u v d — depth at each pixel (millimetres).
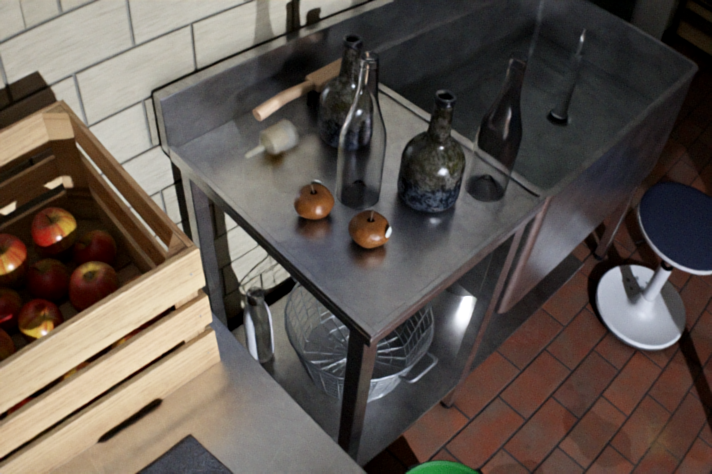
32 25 906
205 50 1204
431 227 1130
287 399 842
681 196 1805
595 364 1930
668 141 2753
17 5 863
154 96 1158
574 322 2042
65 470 743
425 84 1729
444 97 1036
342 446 1357
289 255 1056
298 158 1237
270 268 1839
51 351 619
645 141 1563
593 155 1284
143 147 1240
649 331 1999
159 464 734
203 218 1357
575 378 1895
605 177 1442
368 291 1029
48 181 938
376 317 995
